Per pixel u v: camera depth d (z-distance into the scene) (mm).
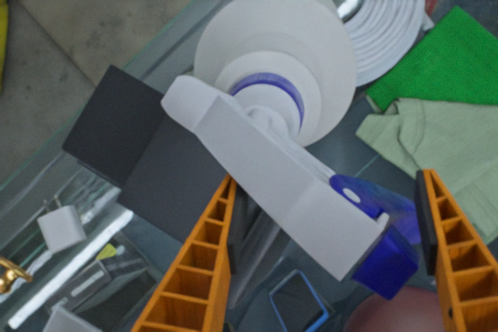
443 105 653
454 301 150
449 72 665
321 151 1138
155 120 594
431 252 169
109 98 600
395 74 669
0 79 1724
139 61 727
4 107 1745
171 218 488
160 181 491
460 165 650
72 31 1732
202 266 176
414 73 665
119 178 594
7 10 1728
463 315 150
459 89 664
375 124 663
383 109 675
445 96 665
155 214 490
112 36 1718
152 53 725
